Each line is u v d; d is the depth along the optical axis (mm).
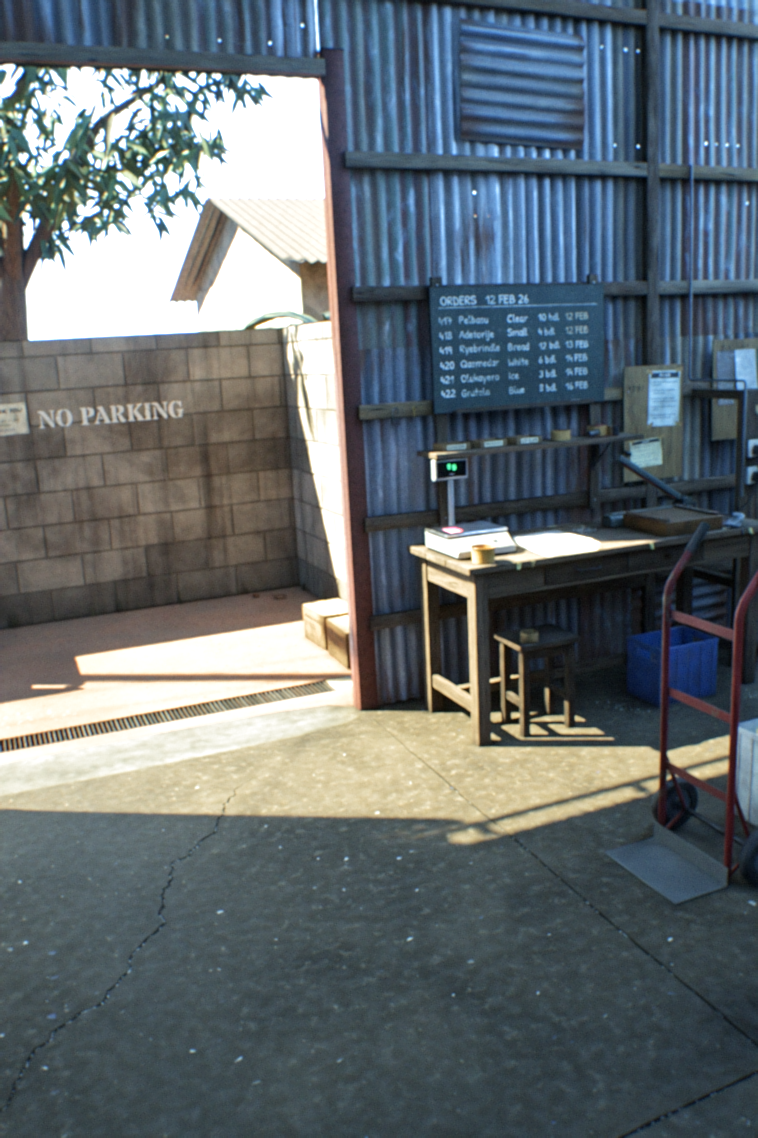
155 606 7193
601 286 4882
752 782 3503
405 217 4524
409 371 4681
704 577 5395
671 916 2995
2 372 6463
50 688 5471
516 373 4786
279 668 5622
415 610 4875
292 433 7251
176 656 5953
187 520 7159
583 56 4688
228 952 2936
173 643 6231
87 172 8612
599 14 4635
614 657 4904
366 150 4386
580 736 4424
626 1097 2271
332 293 4461
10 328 9358
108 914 3171
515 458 4994
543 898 3139
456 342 4627
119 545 6998
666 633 3271
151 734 4716
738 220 5277
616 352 5120
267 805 3905
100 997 2746
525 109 4624
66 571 6884
